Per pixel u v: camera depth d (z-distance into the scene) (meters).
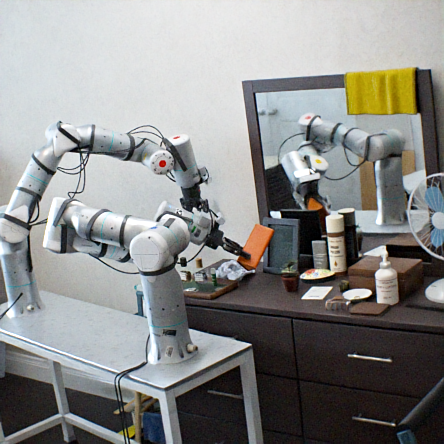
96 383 4.397
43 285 4.495
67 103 4.044
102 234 2.791
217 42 3.413
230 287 3.198
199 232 3.108
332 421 2.897
